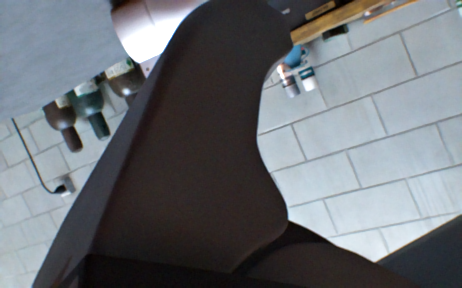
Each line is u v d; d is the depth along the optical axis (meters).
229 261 0.053
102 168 0.082
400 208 2.063
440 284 0.100
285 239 0.078
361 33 1.926
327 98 2.076
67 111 2.673
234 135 0.067
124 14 0.355
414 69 1.872
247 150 0.067
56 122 2.655
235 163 0.064
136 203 0.051
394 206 2.074
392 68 1.908
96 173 0.090
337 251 0.064
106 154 0.090
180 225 0.053
